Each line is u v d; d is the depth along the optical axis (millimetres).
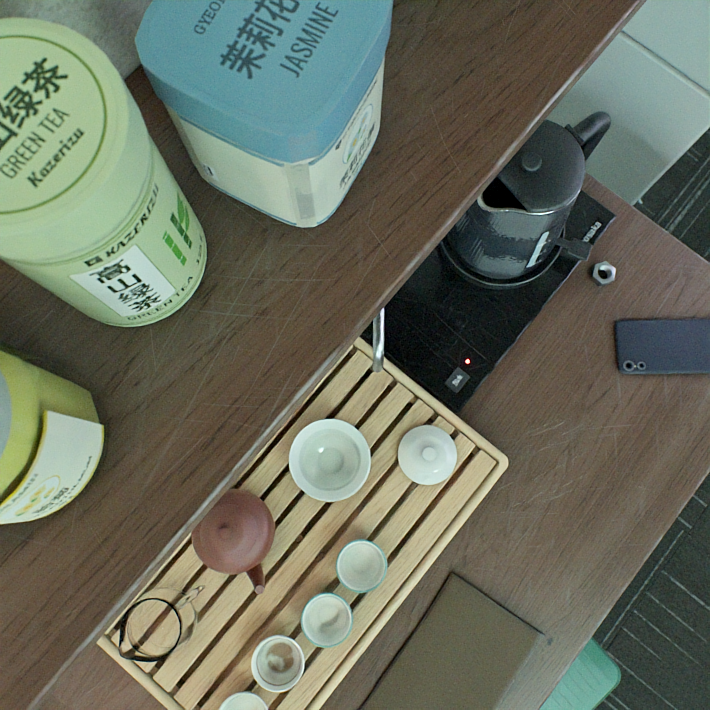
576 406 1009
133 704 918
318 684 882
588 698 1153
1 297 391
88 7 362
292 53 300
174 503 370
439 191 409
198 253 375
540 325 1033
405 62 425
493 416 1004
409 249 401
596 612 953
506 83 424
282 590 904
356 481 877
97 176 249
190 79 297
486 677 923
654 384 1018
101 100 255
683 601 1627
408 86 422
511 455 993
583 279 1048
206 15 303
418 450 925
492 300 1026
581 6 435
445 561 962
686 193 1834
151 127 413
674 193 1833
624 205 1073
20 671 352
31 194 247
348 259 399
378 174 410
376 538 920
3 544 364
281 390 383
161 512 369
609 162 1359
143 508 369
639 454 997
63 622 357
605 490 986
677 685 1590
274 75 298
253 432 378
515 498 981
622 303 1042
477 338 1014
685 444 1001
